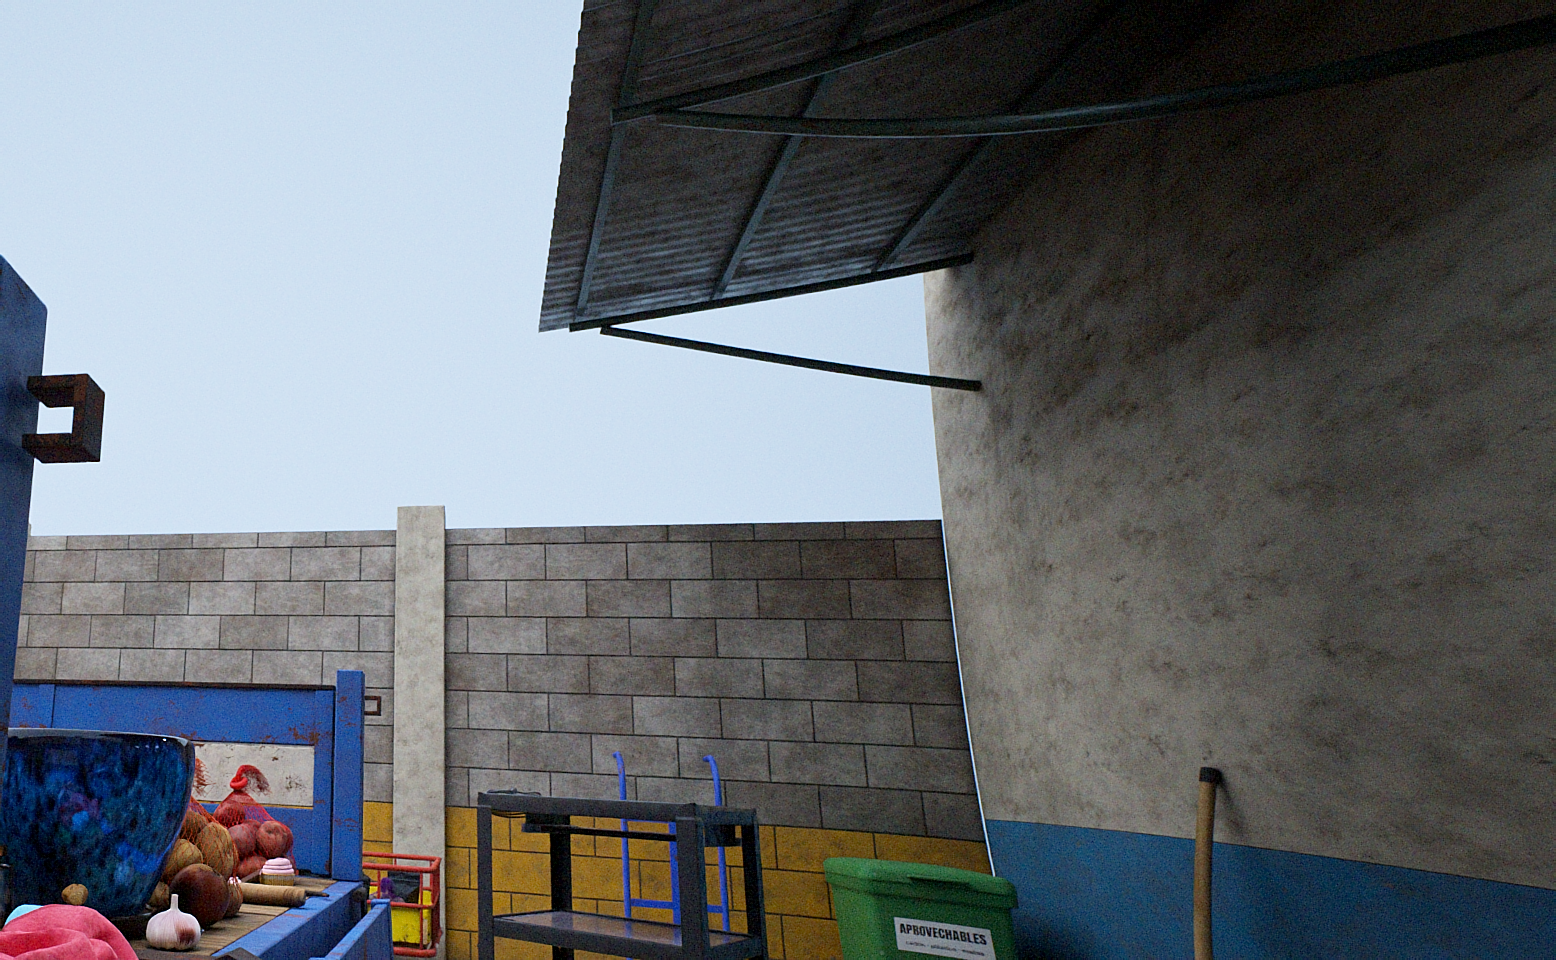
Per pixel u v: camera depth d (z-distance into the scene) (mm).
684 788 4762
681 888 2681
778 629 4812
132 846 1069
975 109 3787
